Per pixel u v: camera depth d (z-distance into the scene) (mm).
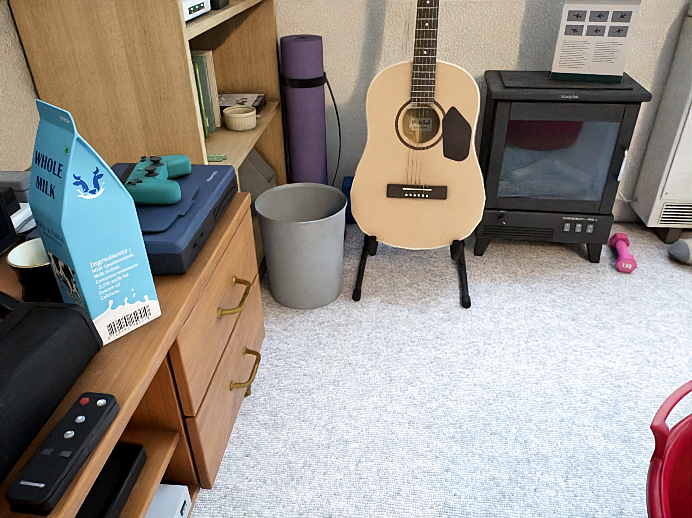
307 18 1650
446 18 1610
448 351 1324
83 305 608
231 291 903
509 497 987
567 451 1070
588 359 1291
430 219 1443
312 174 1754
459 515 959
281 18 1657
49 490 451
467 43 1640
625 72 1564
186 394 735
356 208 1462
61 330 553
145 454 726
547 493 993
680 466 694
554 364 1278
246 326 1004
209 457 824
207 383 802
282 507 978
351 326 1413
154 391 734
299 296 1450
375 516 960
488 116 1566
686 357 1291
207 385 802
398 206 1445
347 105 1775
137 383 580
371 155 1418
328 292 1472
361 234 1831
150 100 1004
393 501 984
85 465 492
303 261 1384
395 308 1475
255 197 1782
